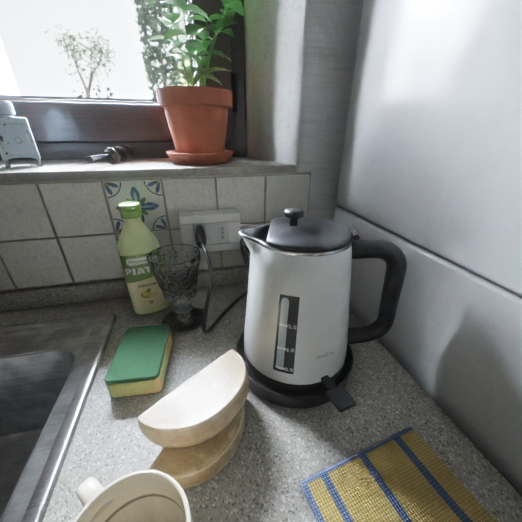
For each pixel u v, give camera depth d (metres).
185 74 0.531
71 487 0.272
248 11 0.587
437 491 0.263
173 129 0.535
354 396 0.367
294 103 0.522
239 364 0.338
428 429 0.327
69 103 0.580
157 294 0.519
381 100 0.415
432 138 0.337
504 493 0.269
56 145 0.621
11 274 0.511
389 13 0.381
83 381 0.382
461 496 0.259
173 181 0.506
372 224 0.475
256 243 0.315
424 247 0.368
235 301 0.559
